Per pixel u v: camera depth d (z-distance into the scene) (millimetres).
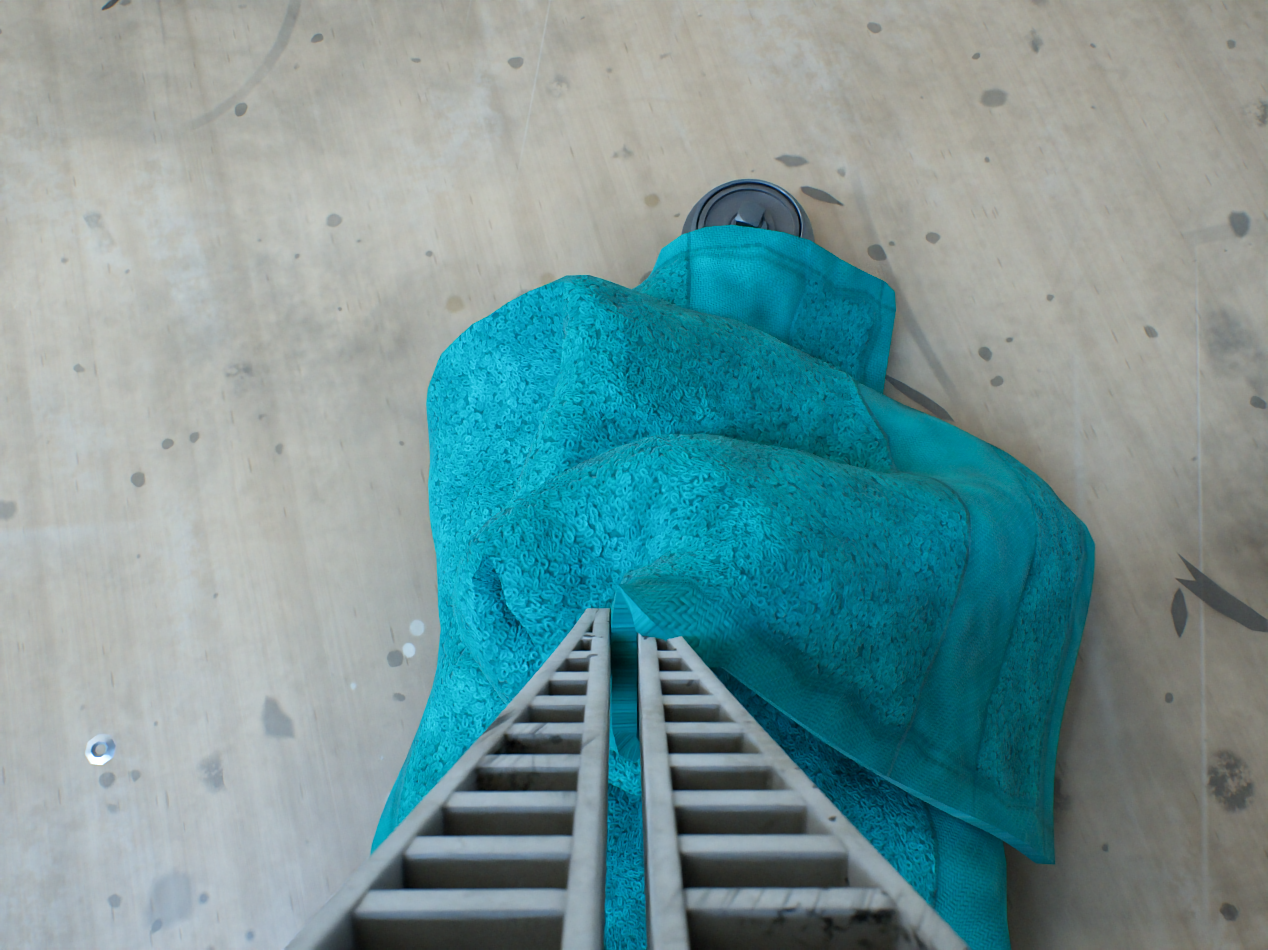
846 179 296
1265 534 263
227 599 260
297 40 312
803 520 172
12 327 284
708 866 91
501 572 173
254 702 252
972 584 201
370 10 315
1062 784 245
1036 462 269
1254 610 257
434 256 289
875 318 268
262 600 260
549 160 299
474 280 287
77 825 244
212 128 303
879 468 231
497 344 225
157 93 307
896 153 298
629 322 210
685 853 91
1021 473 237
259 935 236
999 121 301
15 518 267
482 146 300
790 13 314
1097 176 295
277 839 243
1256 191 293
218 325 283
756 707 206
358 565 262
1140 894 237
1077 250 288
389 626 258
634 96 305
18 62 310
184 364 280
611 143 300
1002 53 308
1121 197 293
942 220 291
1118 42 309
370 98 305
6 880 240
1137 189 294
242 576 262
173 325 283
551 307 217
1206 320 281
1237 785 244
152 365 280
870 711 183
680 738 118
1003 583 211
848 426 234
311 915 237
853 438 234
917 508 195
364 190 296
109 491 269
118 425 275
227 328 283
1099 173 295
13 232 293
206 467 271
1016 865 239
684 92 305
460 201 295
